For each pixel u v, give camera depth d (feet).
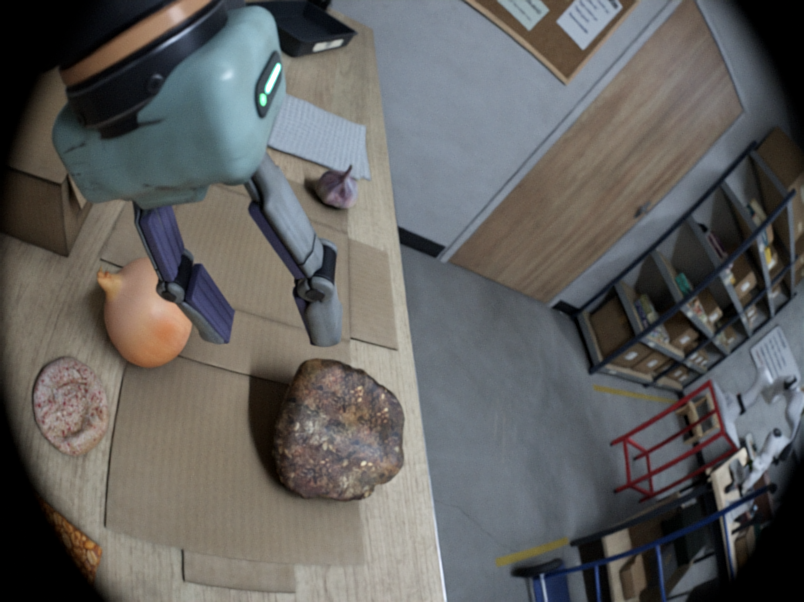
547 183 6.325
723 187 6.229
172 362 0.910
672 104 5.066
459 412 5.566
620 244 7.678
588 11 3.936
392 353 1.433
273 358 1.124
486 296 7.724
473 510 4.665
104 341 0.803
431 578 0.979
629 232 7.435
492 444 5.565
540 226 7.103
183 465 0.778
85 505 0.543
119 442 0.692
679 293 6.960
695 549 5.156
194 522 0.710
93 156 0.184
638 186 6.502
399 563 0.963
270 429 0.990
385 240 1.786
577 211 6.892
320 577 0.818
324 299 0.400
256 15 0.202
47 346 0.662
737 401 5.276
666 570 4.515
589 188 6.475
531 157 5.830
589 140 5.675
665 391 11.791
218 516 0.759
